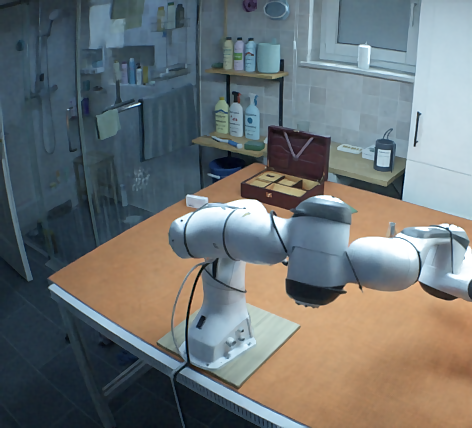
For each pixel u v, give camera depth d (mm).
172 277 1612
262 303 1523
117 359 2387
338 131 2727
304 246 948
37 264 3102
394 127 2555
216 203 1185
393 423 1140
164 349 1311
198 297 1528
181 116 2874
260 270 1678
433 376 1284
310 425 1125
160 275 1617
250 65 2663
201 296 1533
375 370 1297
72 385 2194
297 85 2715
